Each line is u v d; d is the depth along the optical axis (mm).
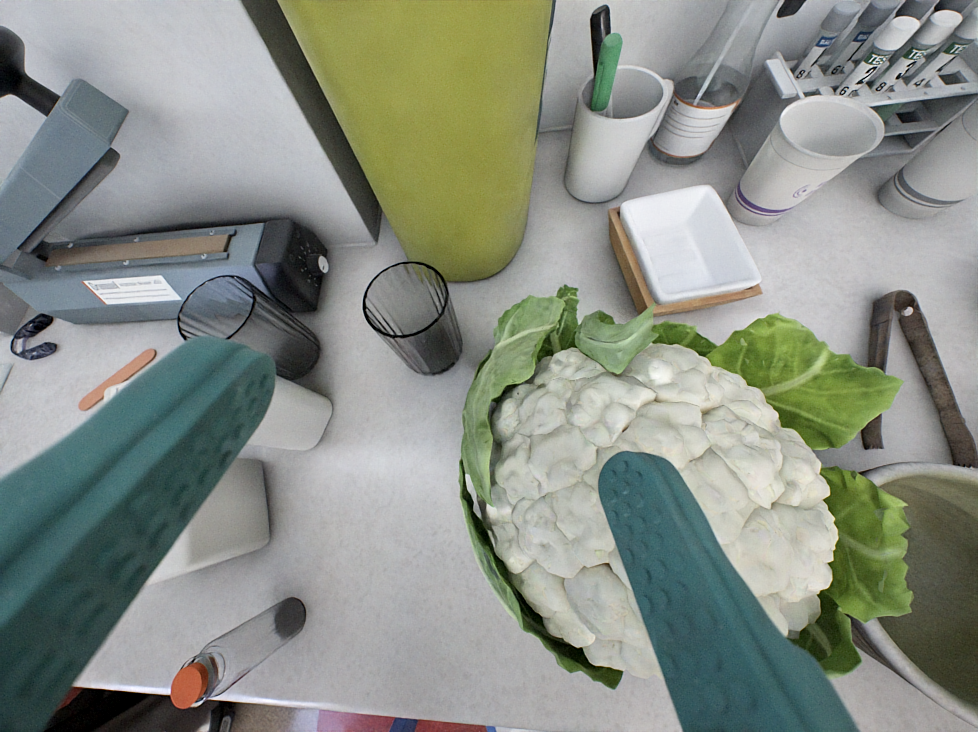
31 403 351
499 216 258
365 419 299
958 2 252
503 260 319
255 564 268
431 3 132
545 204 359
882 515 131
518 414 153
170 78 215
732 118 368
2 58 159
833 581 146
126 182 293
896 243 295
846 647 110
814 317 282
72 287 317
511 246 312
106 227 347
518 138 208
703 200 285
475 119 179
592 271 323
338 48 151
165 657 253
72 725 796
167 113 236
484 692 223
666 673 50
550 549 123
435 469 277
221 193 304
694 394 119
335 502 277
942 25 241
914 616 198
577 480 117
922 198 284
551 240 342
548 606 131
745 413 121
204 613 260
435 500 268
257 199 310
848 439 146
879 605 125
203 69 210
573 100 365
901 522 126
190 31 192
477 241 275
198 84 218
